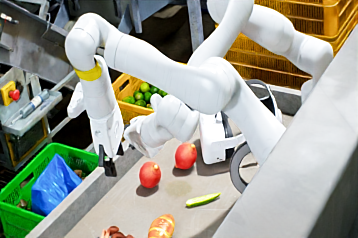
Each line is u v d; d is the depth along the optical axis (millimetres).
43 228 2020
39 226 2030
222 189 2162
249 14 1785
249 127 1490
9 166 3138
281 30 1914
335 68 299
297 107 2407
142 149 1901
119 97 3726
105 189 2222
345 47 312
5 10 3059
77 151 3226
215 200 2125
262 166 254
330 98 282
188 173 2251
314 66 2057
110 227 1944
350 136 260
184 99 1471
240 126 1514
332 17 2896
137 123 1837
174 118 1647
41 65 3306
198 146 2361
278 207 234
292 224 227
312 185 241
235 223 231
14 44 3135
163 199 2165
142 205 2157
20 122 3086
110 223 2111
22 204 3117
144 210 2136
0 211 3029
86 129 3978
